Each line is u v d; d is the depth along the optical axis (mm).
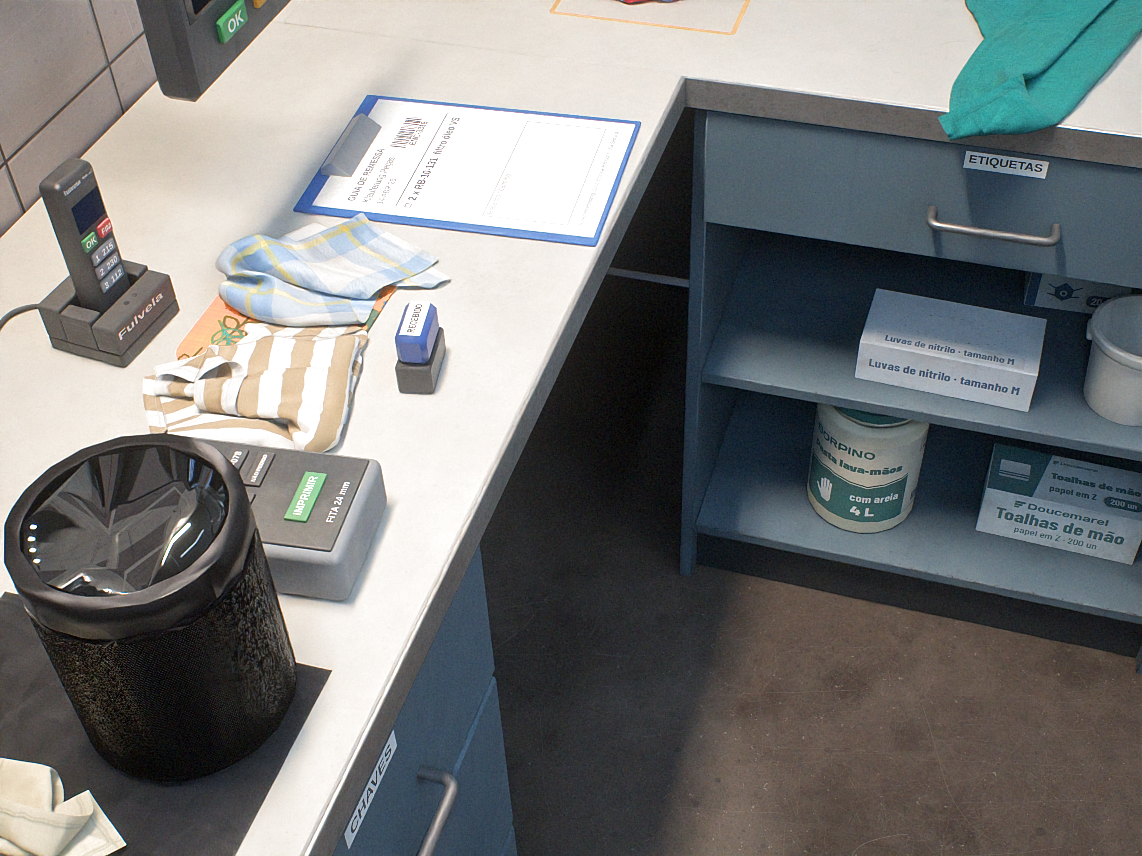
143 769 931
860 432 2005
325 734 971
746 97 1591
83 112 1513
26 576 832
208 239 1397
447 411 1205
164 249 1387
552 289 1322
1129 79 1563
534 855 1904
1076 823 1914
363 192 1440
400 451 1171
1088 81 1538
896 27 1664
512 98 1574
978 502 2186
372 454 1170
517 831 1931
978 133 1476
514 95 1578
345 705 988
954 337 1881
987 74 1567
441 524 1110
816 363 1954
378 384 1233
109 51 1538
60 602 817
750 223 1715
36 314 1318
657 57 1630
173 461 902
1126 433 1836
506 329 1282
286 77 1622
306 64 1643
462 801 1267
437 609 1072
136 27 1578
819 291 2069
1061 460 2113
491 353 1258
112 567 846
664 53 1636
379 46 1668
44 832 888
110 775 951
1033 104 1492
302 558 1024
